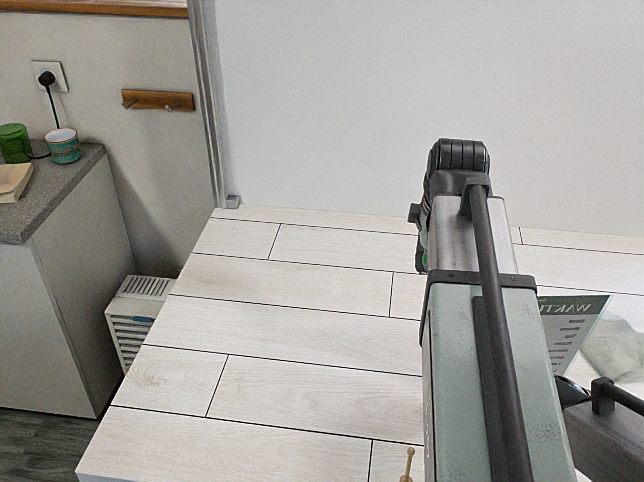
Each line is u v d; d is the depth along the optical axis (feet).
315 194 5.019
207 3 4.175
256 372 3.687
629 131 4.272
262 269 4.483
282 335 3.937
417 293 4.261
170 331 3.971
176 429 3.359
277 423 3.388
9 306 5.124
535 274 4.423
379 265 4.515
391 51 4.183
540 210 4.781
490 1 3.885
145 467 3.171
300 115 4.593
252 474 3.136
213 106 4.563
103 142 5.650
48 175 5.192
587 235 4.808
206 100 4.553
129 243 6.386
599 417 2.115
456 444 1.229
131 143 5.610
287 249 4.678
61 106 5.475
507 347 1.299
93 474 3.140
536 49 4.025
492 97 4.274
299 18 4.141
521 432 1.144
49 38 5.080
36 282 4.886
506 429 1.155
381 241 4.756
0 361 5.638
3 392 5.955
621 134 4.295
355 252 4.644
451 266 1.664
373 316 4.076
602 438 2.012
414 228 4.895
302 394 3.551
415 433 3.332
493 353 1.299
